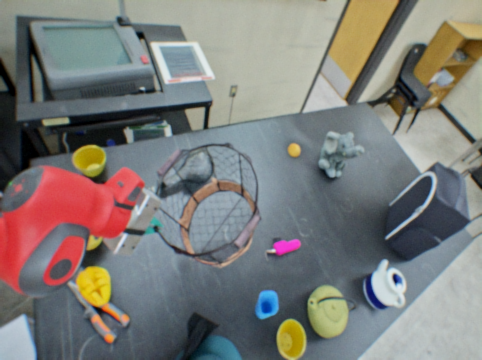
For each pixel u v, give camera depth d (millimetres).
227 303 883
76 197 421
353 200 1360
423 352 1989
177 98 1195
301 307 961
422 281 1219
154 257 885
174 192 1042
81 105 997
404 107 3289
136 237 574
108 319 753
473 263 2725
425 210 1063
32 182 379
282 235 1102
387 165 1632
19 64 1004
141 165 1057
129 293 804
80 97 1034
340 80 3591
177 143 1179
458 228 1033
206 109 1297
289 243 1068
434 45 3345
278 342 806
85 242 434
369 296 1056
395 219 1269
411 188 1267
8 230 377
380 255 1220
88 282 745
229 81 2116
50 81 941
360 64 3267
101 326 722
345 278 1090
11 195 376
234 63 2013
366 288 1074
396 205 1334
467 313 2337
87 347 706
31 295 392
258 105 2522
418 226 1112
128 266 843
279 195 1213
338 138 1298
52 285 402
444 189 1072
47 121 930
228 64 1990
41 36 1031
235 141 1306
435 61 3370
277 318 911
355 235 1235
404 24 2798
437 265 1308
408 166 1705
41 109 932
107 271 816
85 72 1006
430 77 3457
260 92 2404
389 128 3666
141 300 804
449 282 2467
